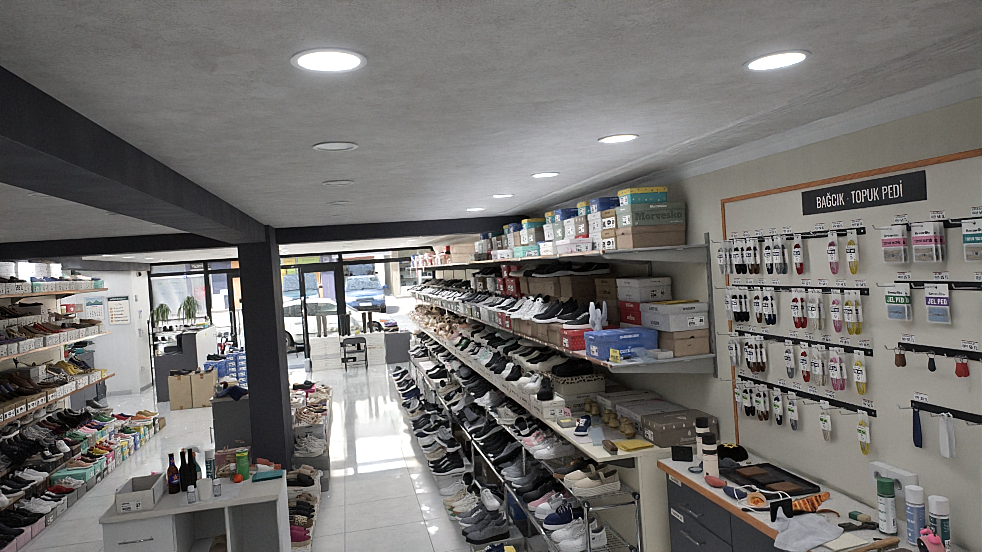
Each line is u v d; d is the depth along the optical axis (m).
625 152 3.059
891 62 1.771
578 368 4.464
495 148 2.712
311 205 4.422
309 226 6.272
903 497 2.295
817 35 1.513
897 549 2.083
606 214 3.959
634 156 3.204
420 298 12.103
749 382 3.174
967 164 2.026
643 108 2.153
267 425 5.752
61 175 1.810
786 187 2.840
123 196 2.307
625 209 3.686
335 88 1.674
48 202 3.399
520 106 2.007
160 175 2.492
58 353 8.771
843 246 2.552
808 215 2.730
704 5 1.278
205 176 2.915
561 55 1.531
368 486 5.915
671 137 2.740
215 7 1.130
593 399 4.437
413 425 7.378
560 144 2.724
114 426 8.077
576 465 3.757
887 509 2.269
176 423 9.173
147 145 2.194
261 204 4.159
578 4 1.229
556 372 4.469
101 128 1.897
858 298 2.462
